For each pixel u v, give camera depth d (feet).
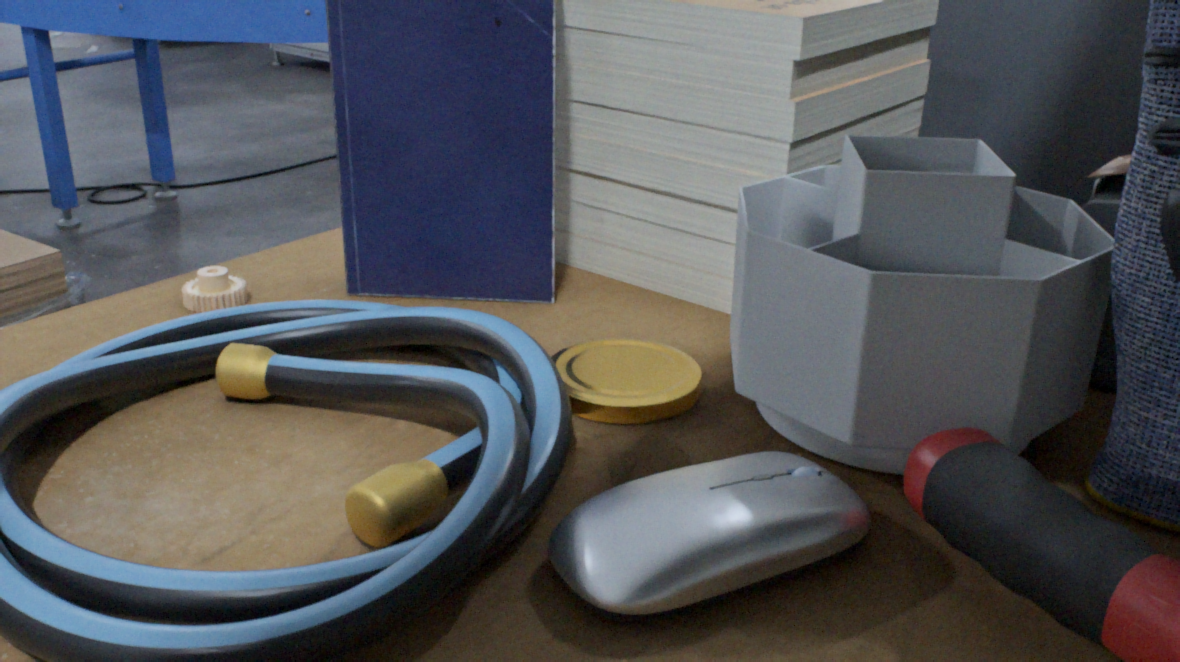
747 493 1.235
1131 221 1.285
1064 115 2.519
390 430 1.521
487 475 1.202
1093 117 2.482
